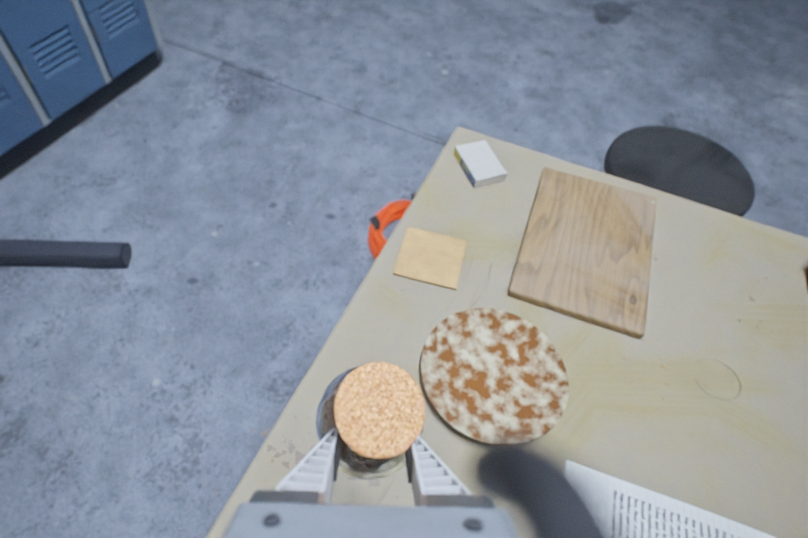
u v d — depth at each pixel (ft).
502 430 2.240
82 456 4.502
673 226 3.050
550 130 7.409
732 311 2.714
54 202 6.181
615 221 2.981
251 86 7.696
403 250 2.835
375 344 2.500
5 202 6.145
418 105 7.625
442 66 8.234
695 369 2.505
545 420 2.264
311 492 0.658
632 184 3.246
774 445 2.306
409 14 9.112
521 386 2.391
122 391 4.856
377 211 6.346
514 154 3.368
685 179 3.881
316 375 2.392
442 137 7.225
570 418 2.330
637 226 2.966
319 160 6.836
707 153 4.066
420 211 3.036
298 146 6.977
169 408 4.779
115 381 4.910
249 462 4.527
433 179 3.200
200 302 5.458
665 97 7.984
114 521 4.219
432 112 7.543
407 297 2.671
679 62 8.569
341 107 7.547
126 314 5.337
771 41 9.021
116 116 7.145
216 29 8.537
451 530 0.563
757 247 2.982
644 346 2.566
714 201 3.757
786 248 2.987
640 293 2.689
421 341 2.522
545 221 2.959
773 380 2.491
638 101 7.897
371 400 0.864
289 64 8.070
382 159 6.906
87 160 6.619
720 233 3.034
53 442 4.561
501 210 3.068
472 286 2.731
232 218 6.167
